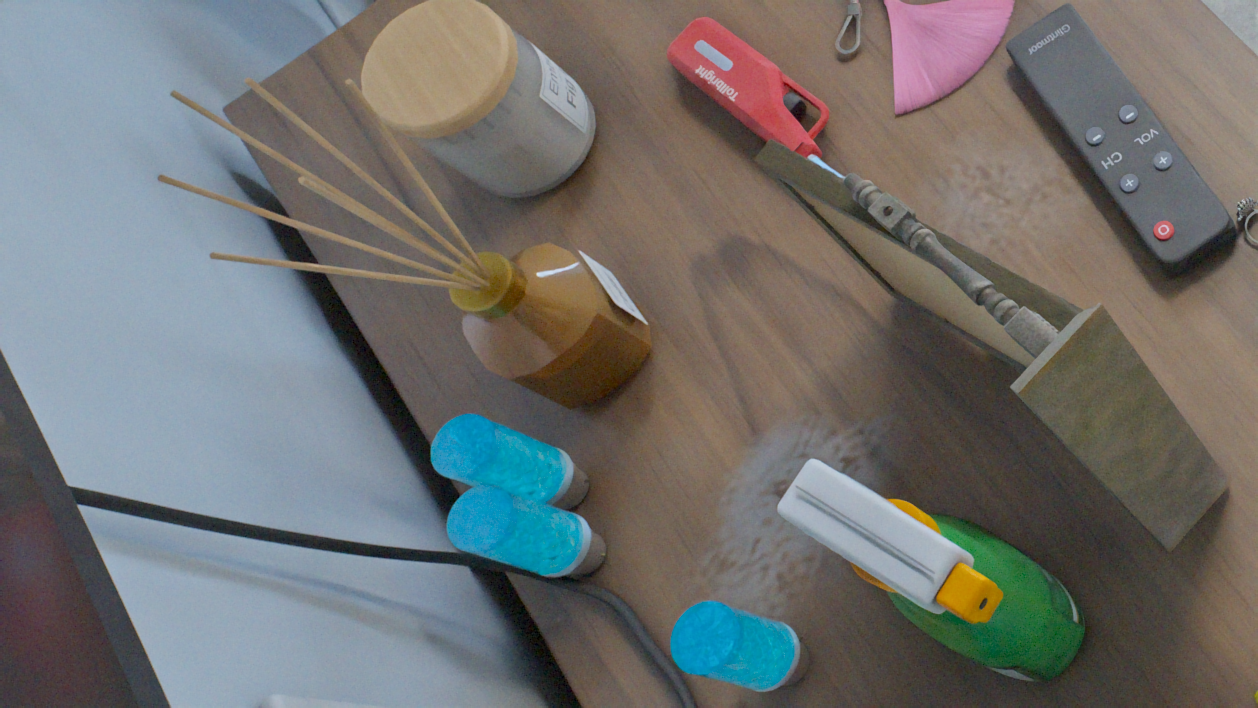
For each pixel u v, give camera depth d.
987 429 0.779
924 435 0.785
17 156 0.756
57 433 0.615
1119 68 0.824
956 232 0.826
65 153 0.800
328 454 0.791
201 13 1.157
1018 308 0.598
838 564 0.768
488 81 0.807
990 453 0.773
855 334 0.815
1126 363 0.597
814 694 0.745
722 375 0.822
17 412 0.494
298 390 0.816
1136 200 0.790
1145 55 0.844
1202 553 0.732
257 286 0.871
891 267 0.737
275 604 0.652
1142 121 0.807
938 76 0.865
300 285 0.924
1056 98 0.824
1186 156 0.815
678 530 0.793
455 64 0.815
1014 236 0.818
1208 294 0.782
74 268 0.720
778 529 0.782
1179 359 0.771
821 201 0.675
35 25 0.890
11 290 0.664
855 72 0.879
